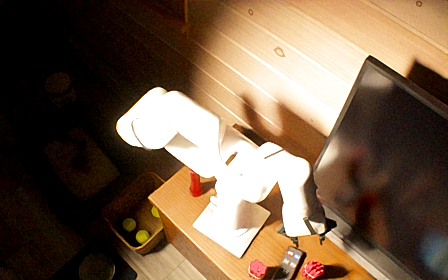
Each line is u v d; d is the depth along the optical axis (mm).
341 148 897
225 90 1393
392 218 916
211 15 1163
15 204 1849
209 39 1256
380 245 1033
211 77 1409
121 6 1581
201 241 1189
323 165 998
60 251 1734
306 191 763
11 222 1795
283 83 1119
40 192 1894
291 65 1043
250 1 996
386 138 765
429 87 758
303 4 871
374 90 710
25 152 1882
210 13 1160
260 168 783
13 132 2086
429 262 909
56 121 1996
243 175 781
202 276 1712
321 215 849
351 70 893
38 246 1739
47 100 2222
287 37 983
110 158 1992
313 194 789
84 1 1854
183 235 1290
